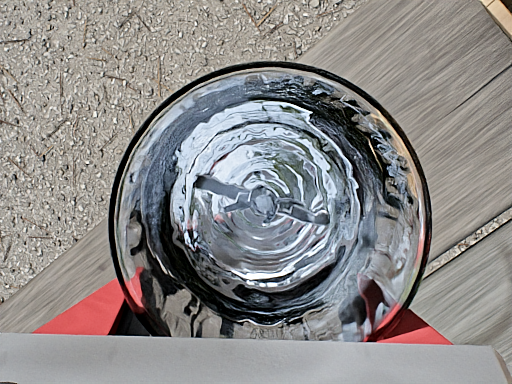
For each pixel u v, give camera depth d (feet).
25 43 4.784
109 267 1.826
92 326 0.450
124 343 0.324
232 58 4.344
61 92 4.715
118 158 4.607
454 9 1.544
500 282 1.538
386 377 0.305
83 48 4.652
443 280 1.574
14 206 4.862
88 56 4.643
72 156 4.709
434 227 1.575
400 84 1.585
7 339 0.326
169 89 4.471
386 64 1.593
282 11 4.237
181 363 0.312
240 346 0.324
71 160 4.713
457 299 1.567
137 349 0.320
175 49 4.455
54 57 4.720
